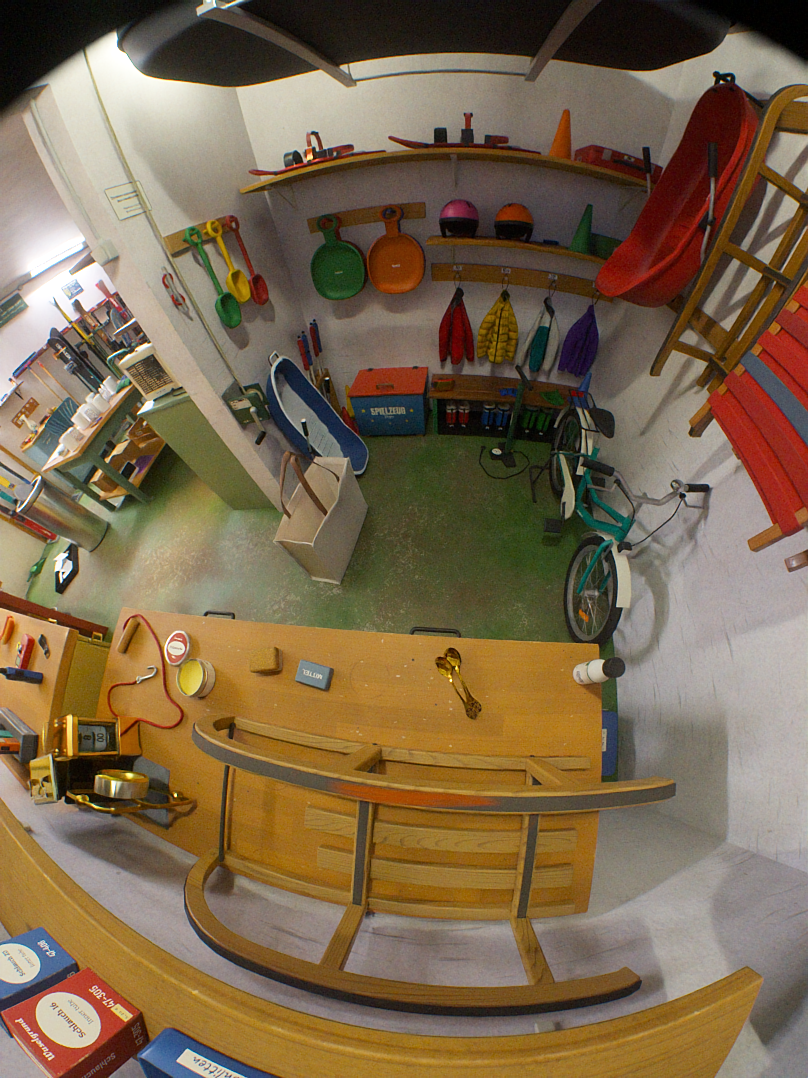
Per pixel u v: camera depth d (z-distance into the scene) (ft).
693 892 1.090
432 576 4.809
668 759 2.661
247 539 5.229
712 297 1.508
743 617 1.924
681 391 2.441
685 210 0.988
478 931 1.127
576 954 0.864
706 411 1.315
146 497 5.719
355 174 1.743
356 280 3.251
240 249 1.905
